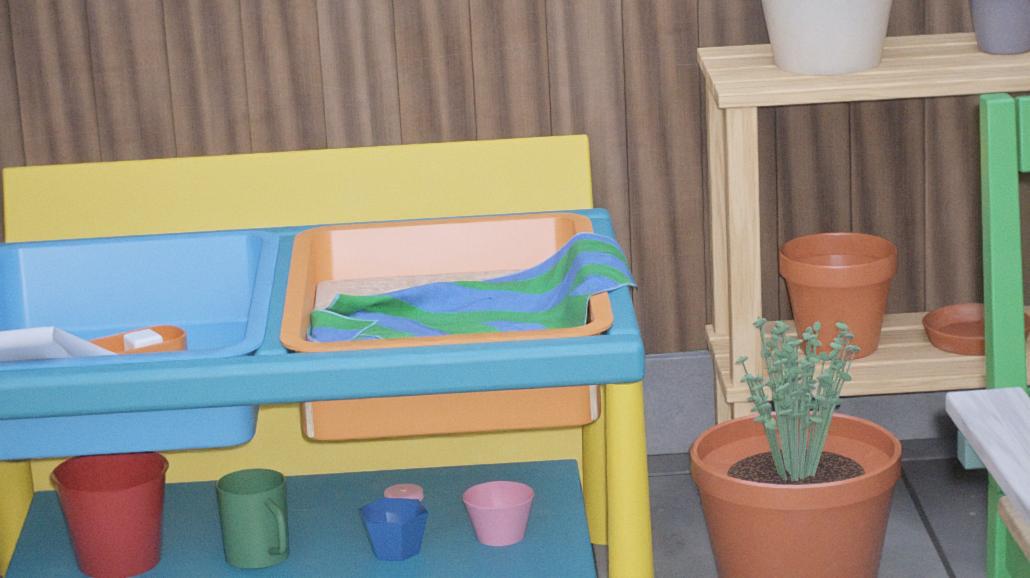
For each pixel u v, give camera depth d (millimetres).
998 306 2487
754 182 3410
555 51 3691
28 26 3656
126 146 3714
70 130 3706
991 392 2017
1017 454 1895
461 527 3310
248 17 3662
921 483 3725
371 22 3676
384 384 2957
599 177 3754
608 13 3684
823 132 3745
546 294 3301
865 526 3210
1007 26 3469
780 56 3464
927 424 3877
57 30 3662
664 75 3710
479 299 3302
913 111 3743
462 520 3331
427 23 3676
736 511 3204
